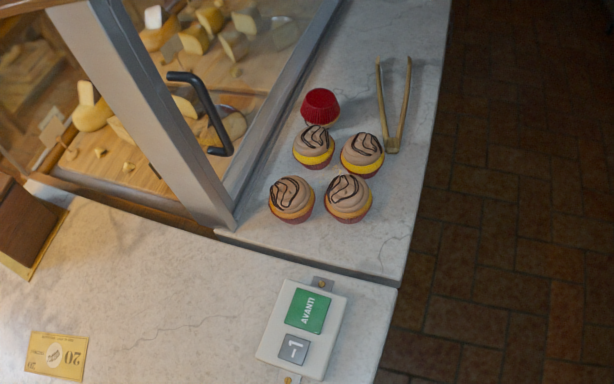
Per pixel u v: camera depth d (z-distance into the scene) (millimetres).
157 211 680
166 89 386
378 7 866
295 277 483
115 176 768
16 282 541
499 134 1685
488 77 1912
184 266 516
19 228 519
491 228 1430
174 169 450
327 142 574
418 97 671
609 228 1318
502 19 2205
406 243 517
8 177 491
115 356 450
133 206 696
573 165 1519
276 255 566
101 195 728
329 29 824
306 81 742
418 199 555
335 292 463
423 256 1416
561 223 1380
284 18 881
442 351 1203
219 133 444
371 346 418
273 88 738
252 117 797
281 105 684
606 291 1182
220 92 893
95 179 800
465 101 1835
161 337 459
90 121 833
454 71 1973
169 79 387
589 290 1202
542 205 1442
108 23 278
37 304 511
